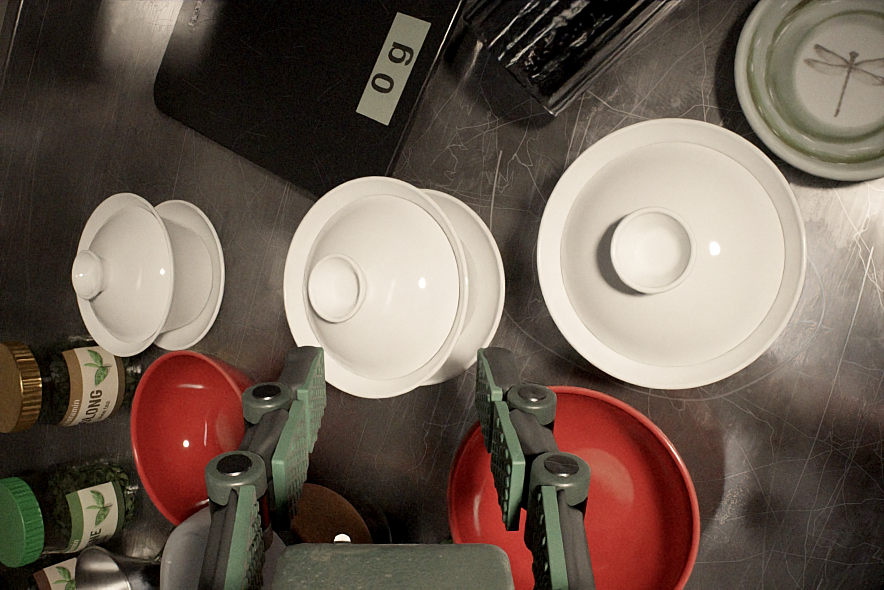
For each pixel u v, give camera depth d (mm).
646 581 287
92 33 458
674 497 288
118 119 504
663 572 281
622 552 309
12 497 416
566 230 268
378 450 390
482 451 317
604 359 261
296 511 186
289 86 395
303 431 201
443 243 296
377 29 364
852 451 272
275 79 400
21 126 441
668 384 247
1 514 425
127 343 410
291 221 418
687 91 303
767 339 230
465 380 362
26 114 440
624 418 297
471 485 319
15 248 471
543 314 341
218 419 440
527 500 190
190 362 415
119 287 384
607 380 325
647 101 313
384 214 301
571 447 325
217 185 450
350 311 287
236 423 432
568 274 265
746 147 231
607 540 316
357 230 302
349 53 373
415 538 380
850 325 272
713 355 243
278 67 399
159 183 480
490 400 216
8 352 411
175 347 437
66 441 549
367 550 87
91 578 422
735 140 233
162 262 384
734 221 227
